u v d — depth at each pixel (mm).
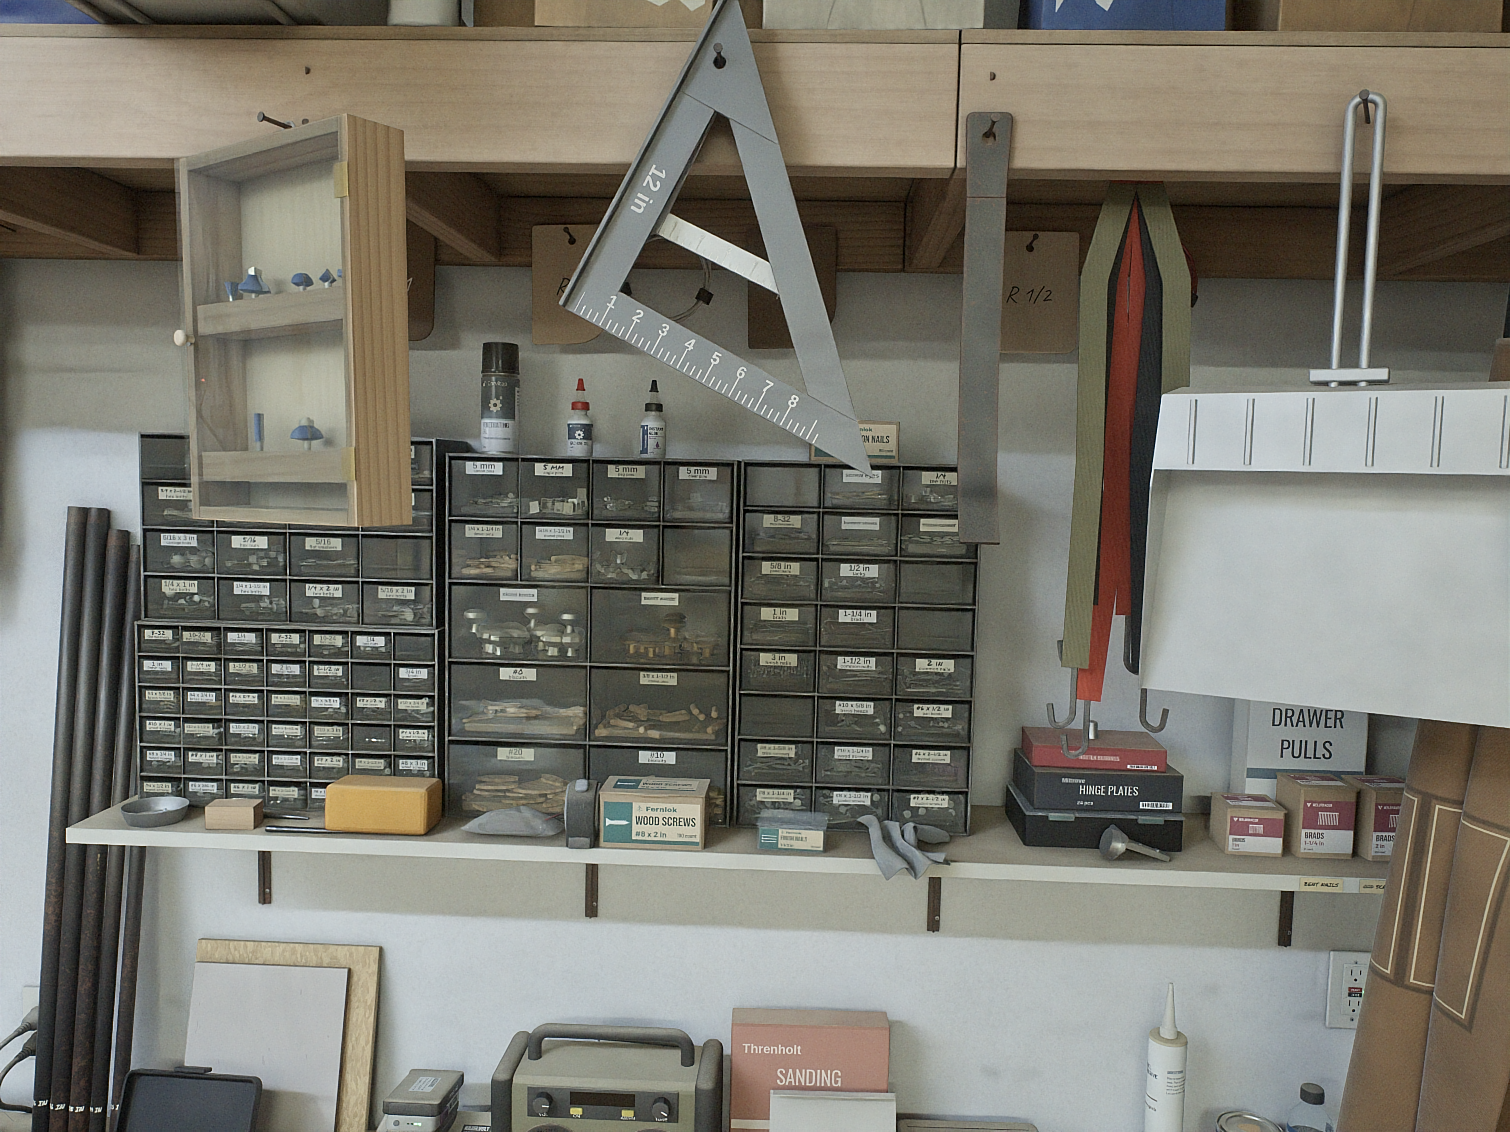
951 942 1680
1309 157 987
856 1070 1605
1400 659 981
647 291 1626
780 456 1635
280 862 1717
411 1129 1545
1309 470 935
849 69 999
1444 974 1145
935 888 1663
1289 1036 1668
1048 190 1487
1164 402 989
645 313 977
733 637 1505
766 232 969
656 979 1705
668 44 1004
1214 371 1598
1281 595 1025
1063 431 1614
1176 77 987
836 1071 1605
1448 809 1152
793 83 1002
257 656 1536
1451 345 1581
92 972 1626
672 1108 1513
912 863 1387
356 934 1721
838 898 1682
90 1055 1623
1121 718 1642
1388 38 978
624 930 1701
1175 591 1071
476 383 1647
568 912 1703
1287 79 983
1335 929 1652
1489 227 1251
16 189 1364
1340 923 1651
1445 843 1155
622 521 1498
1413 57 977
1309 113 984
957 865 1406
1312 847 1456
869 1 1002
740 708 1551
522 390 1645
